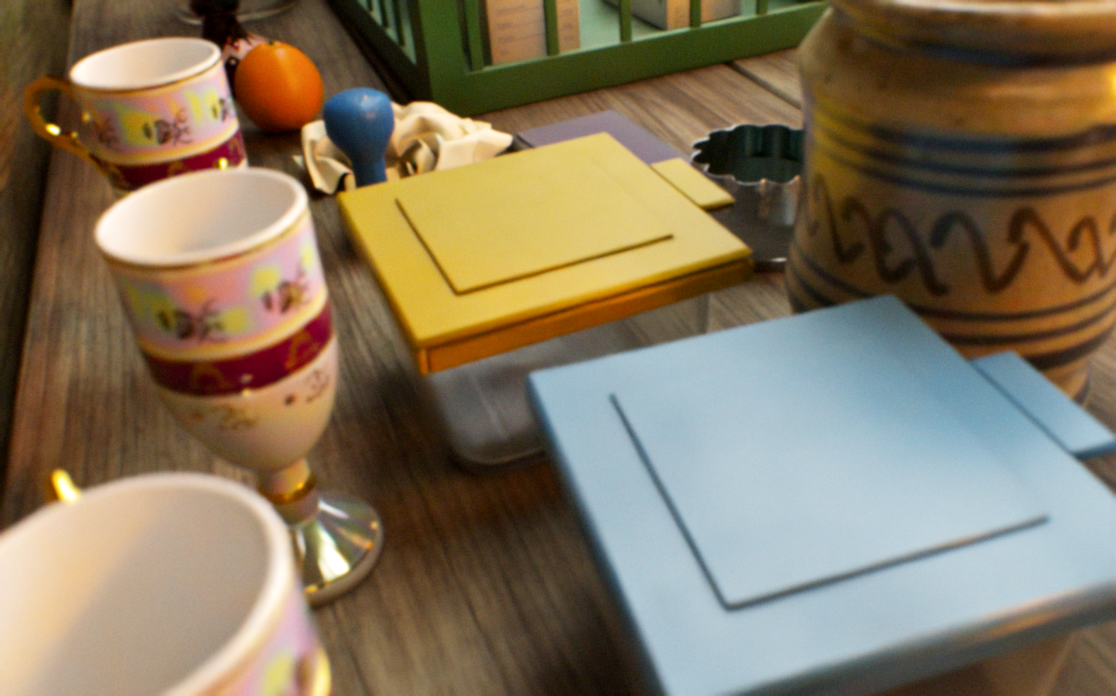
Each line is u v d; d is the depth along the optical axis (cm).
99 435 35.3
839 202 28.7
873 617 18.4
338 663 26.5
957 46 24.3
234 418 24.0
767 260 41.4
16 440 35.3
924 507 20.5
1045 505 20.5
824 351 25.2
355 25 75.3
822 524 20.3
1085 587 18.8
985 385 23.9
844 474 21.4
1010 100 24.3
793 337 26.1
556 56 58.6
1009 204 25.9
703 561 19.7
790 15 63.6
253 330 22.9
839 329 26.3
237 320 22.6
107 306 42.7
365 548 29.1
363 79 65.0
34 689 15.3
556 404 24.3
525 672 25.9
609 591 20.0
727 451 22.3
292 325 23.6
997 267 27.0
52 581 15.3
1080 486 20.9
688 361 25.5
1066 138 24.3
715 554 19.8
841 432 22.6
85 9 83.9
